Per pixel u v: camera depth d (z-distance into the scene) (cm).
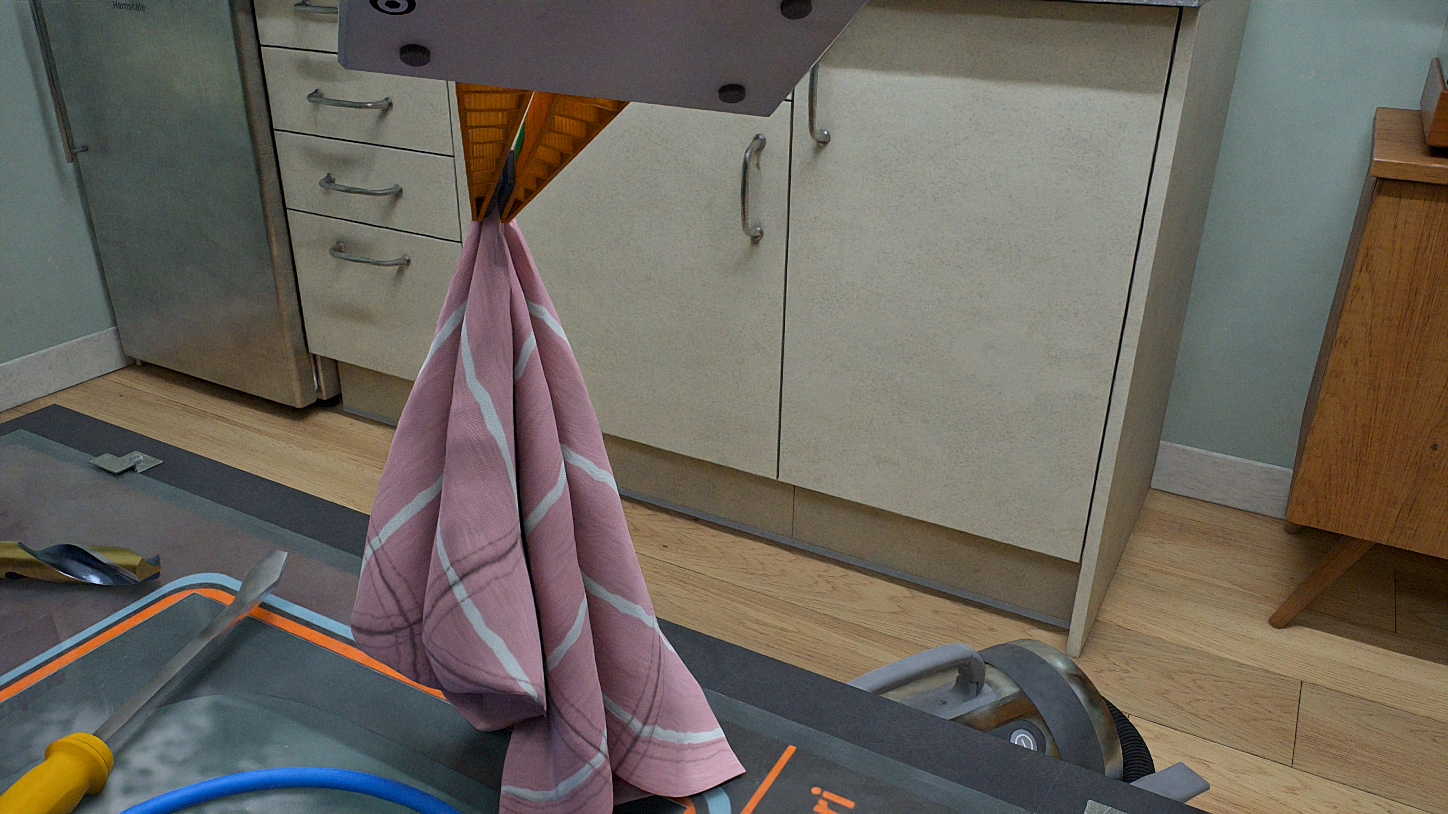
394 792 42.4
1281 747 138.6
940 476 154.3
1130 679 150.4
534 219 173.2
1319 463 145.0
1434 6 154.2
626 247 166.4
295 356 211.1
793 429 163.7
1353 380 139.2
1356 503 144.5
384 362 203.4
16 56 210.6
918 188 140.3
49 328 227.8
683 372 169.9
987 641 157.6
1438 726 142.6
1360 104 162.8
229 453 207.0
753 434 167.7
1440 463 137.8
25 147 215.8
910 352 149.4
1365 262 133.7
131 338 234.6
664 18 21.3
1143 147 125.3
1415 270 131.4
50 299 226.7
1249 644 157.9
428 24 21.1
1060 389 140.9
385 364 203.4
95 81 208.2
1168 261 143.6
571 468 38.5
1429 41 156.0
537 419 36.8
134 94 203.9
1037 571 159.7
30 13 211.2
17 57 210.8
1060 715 107.2
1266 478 188.5
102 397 228.9
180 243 213.8
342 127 186.3
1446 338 132.4
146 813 41.3
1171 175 126.3
